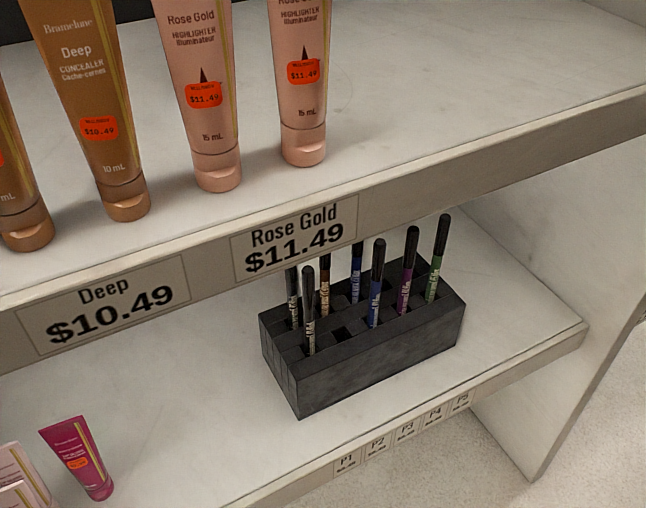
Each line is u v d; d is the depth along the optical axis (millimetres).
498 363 440
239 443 391
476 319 472
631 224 402
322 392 393
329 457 384
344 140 252
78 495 365
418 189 244
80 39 167
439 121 264
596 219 428
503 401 627
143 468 378
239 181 226
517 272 513
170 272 204
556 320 472
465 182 258
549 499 620
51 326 193
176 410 410
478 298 489
